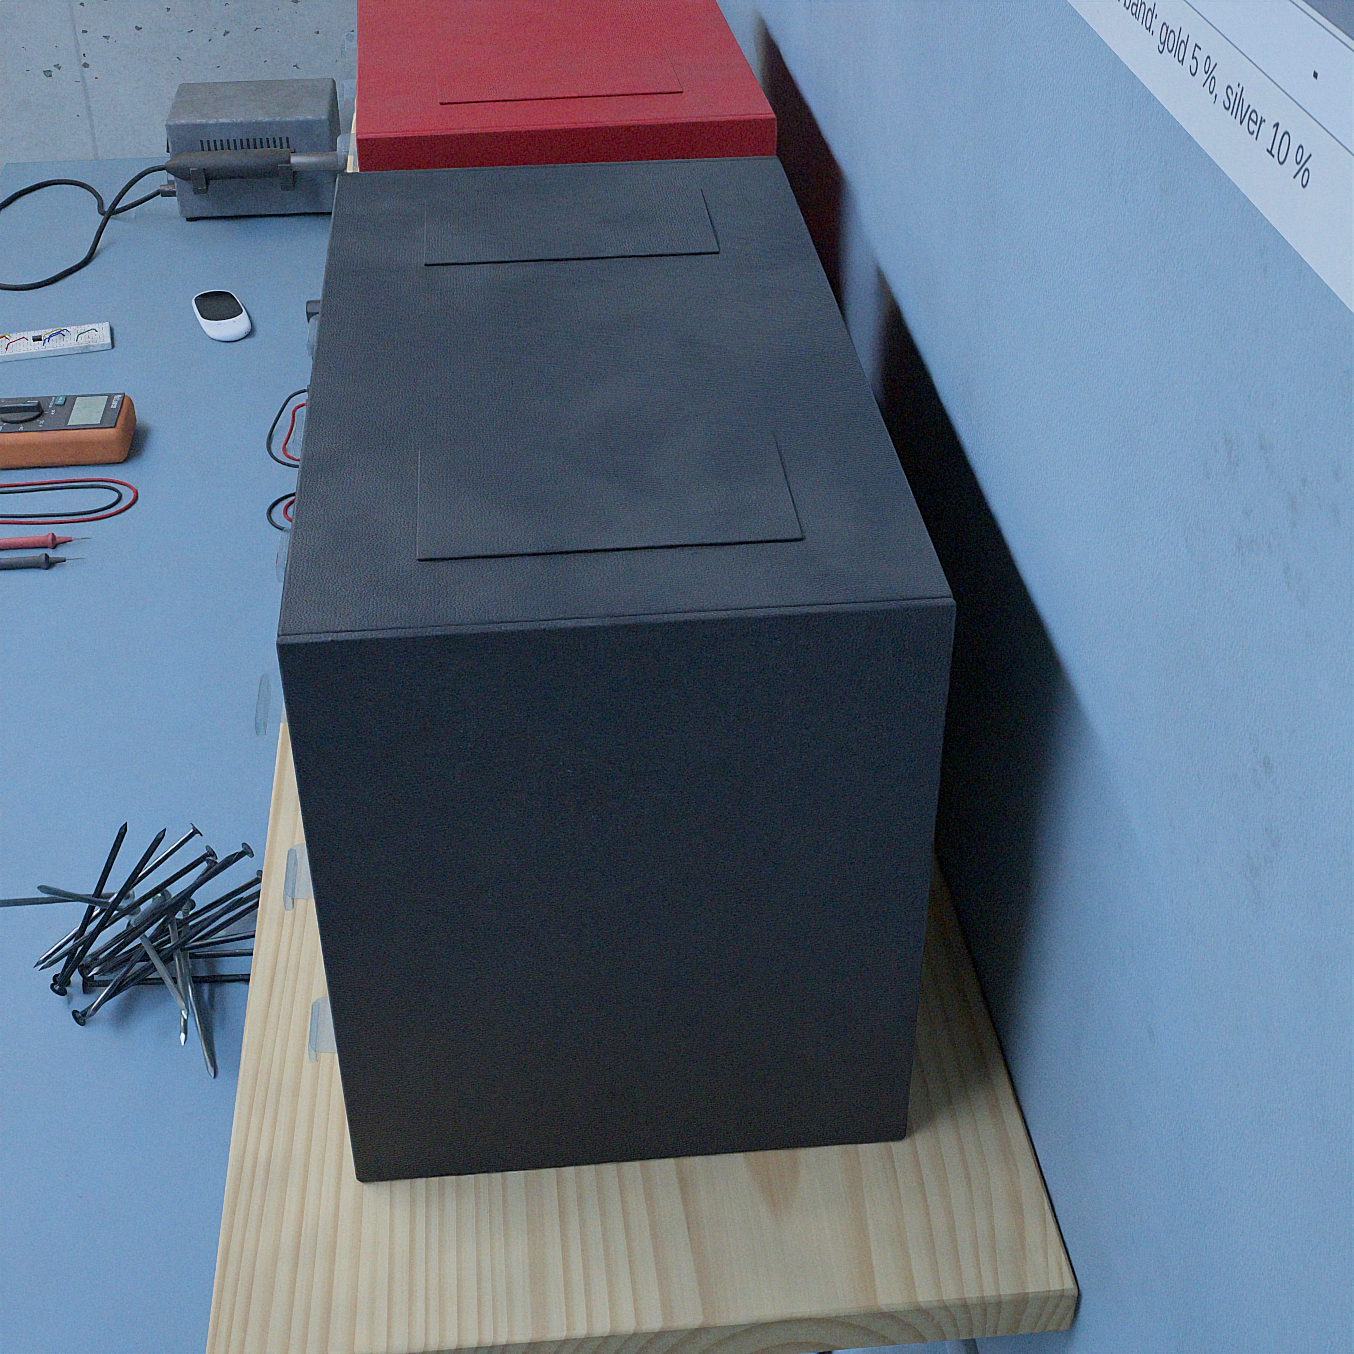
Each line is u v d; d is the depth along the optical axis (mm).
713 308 627
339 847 508
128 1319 1086
